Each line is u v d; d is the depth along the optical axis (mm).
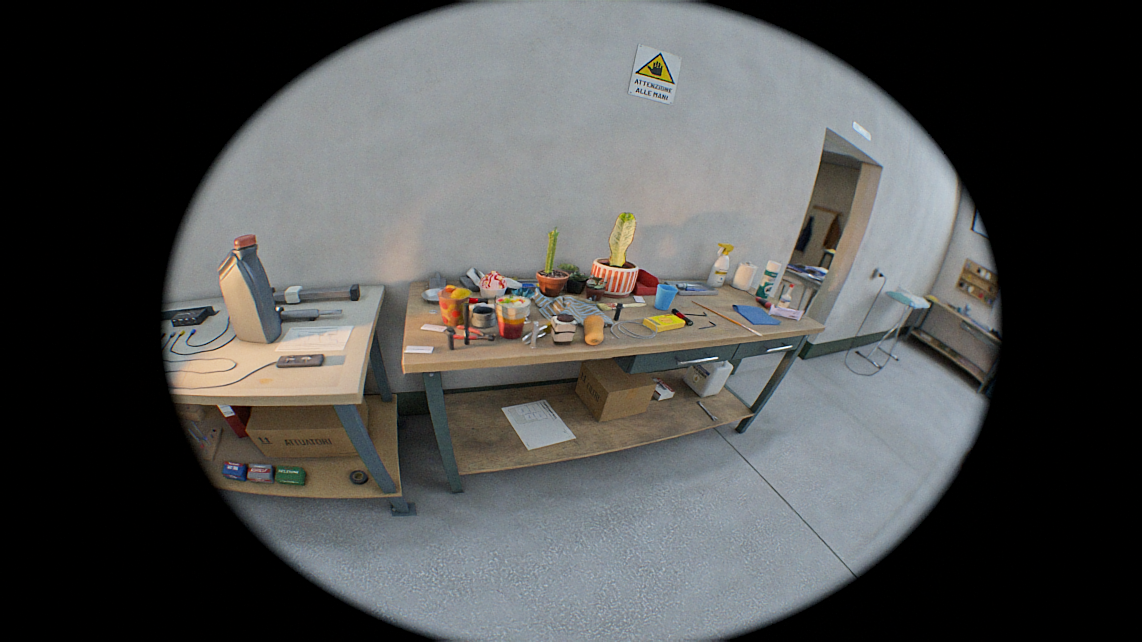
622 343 996
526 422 1465
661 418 1597
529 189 1181
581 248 1401
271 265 962
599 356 960
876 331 3225
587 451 1348
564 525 1159
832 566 876
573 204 1274
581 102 1023
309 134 754
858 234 2112
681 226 1496
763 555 1011
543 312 1099
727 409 1708
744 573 930
